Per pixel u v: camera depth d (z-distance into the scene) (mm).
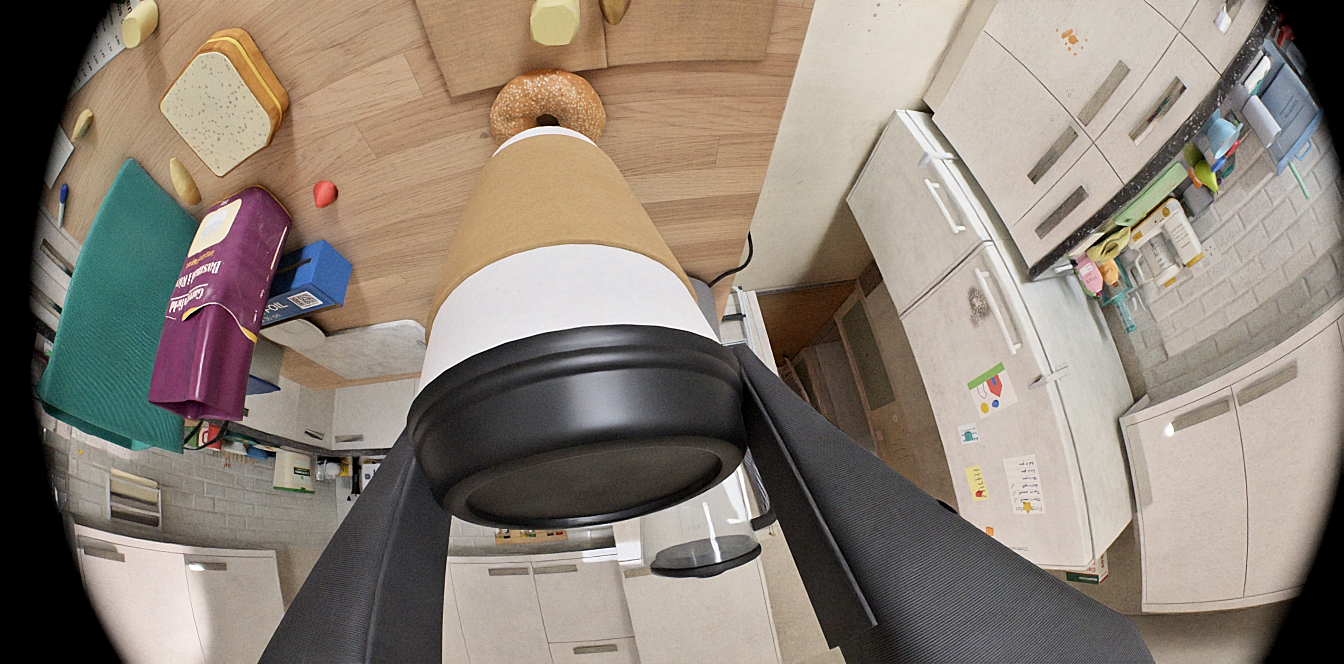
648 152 324
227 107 106
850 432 3887
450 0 153
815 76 1174
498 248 58
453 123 241
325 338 429
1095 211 652
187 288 136
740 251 508
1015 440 953
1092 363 870
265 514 1128
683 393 52
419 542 51
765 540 2027
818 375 4178
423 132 238
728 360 63
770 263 2393
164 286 127
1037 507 831
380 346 511
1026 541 853
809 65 1128
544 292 52
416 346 540
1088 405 805
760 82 272
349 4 123
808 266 2523
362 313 431
